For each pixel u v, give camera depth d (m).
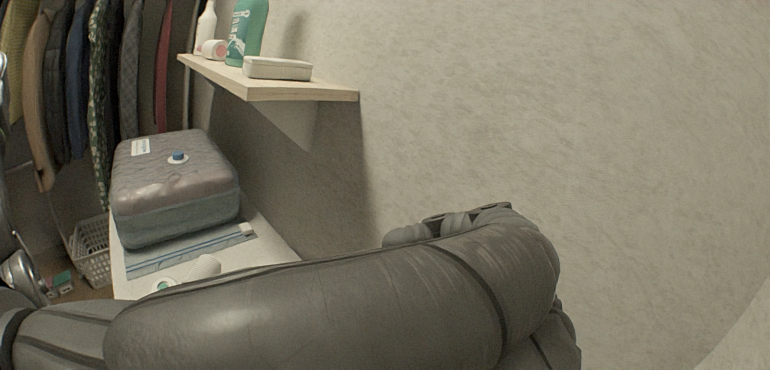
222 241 0.541
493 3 0.246
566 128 0.235
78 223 0.779
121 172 0.403
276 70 0.328
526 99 0.255
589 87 0.210
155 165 0.485
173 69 1.113
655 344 0.184
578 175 0.237
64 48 0.319
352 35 0.380
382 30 0.345
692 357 0.141
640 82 0.174
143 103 1.040
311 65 0.359
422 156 0.350
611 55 0.186
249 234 0.602
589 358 0.245
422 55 0.317
